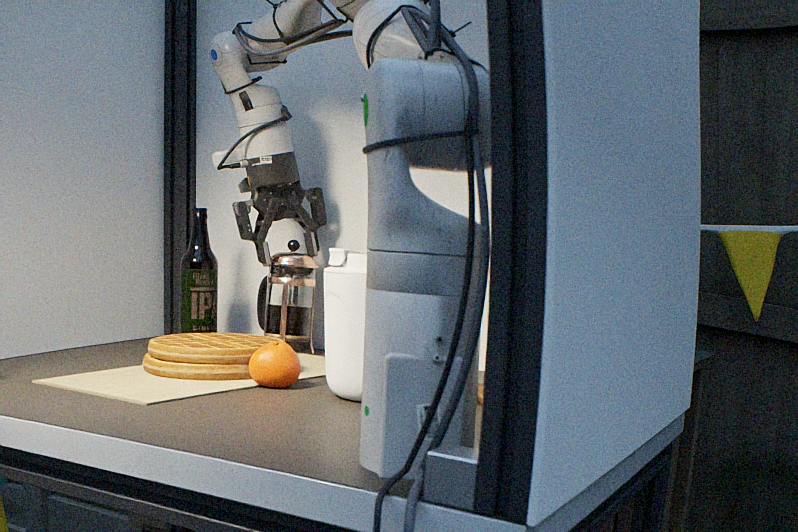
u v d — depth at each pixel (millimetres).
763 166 1439
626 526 1295
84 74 1268
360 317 923
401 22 694
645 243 708
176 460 762
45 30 1186
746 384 1604
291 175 1221
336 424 859
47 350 1356
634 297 696
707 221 1563
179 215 1455
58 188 1293
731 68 1416
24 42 1165
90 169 1331
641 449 840
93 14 1244
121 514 2961
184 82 1381
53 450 862
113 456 810
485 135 588
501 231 529
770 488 1619
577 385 591
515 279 541
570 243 532
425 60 601
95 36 1261
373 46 722
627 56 606
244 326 1480
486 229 573
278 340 1162
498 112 504
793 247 1449
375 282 653
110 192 1375
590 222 562
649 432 833
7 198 1226
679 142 808
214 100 1392
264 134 1190
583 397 608
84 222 1350
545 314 526
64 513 3111
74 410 919
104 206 1373
